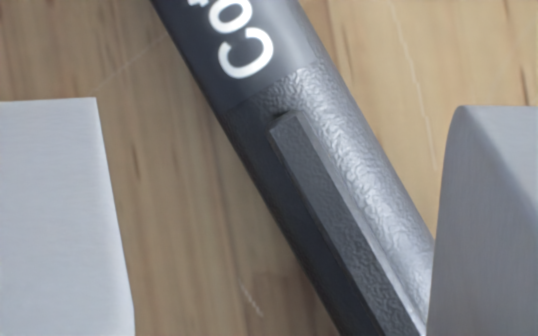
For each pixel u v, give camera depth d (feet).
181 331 0.448
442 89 0.433
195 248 0.446
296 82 0.399
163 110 0.444
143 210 0.447
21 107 0.173
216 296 0.446
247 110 0.401
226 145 0.442
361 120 0.410
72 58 0.447
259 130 0.401
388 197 0.403
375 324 0.391
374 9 0.434
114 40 0.445
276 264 0.443
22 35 0.448
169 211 0.446
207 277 0.446
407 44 0.433
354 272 0.390
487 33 0.430
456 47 0.431
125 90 0.445
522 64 0.429
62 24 0.446
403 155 0.436
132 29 0.444
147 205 0.447
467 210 0.174
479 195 0.166
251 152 0.405
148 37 0.443
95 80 0.446
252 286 0.444
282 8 0.402
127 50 0.444
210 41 0.399
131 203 0.447
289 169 0.391
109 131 0.447
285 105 0.397
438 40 0.432
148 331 0.449
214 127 0.442
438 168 0.435
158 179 0.446
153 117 0.445
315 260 0.404
